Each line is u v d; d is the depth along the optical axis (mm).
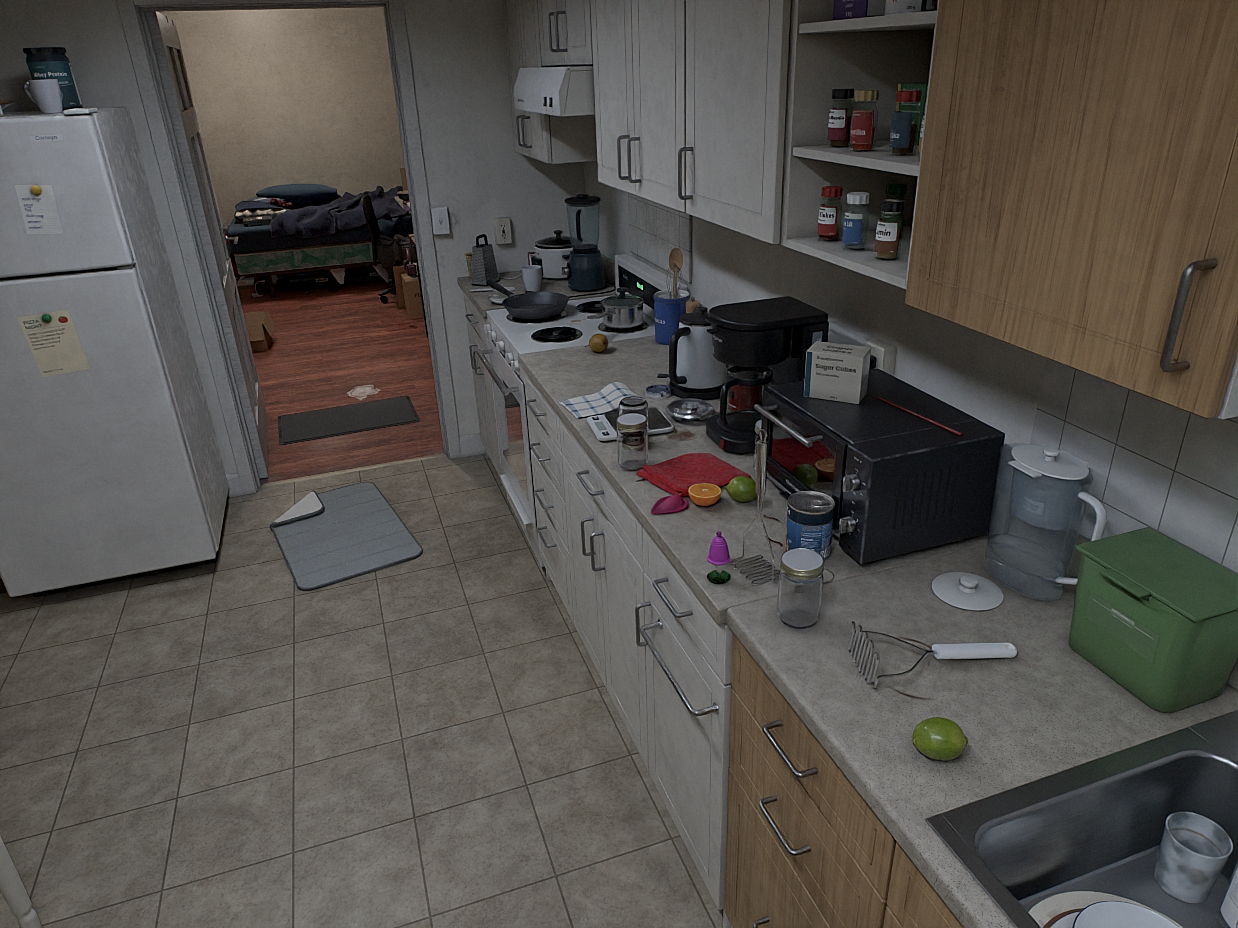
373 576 3286
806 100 1583
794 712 1319
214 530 3360
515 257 3953
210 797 2310
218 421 3803
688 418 2215
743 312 1994
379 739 2486
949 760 1150
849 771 1160
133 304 2842
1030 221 1076
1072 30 970
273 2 3237
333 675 2757
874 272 1430
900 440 1537
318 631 2976
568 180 3891
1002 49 1070
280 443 4491
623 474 1978
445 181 3715
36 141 2576
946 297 1249
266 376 5502
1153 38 881
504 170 3779
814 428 1629
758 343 1935
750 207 1761
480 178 3759
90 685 2755
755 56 1637
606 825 2178
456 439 4207
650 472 1941
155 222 3308
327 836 2178
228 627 3017
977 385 1687
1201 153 854
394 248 6813
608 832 2158
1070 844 1133
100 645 2948
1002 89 1082
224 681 2749
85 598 3219
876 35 1578
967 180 1167
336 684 2716
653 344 2868
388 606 3100
